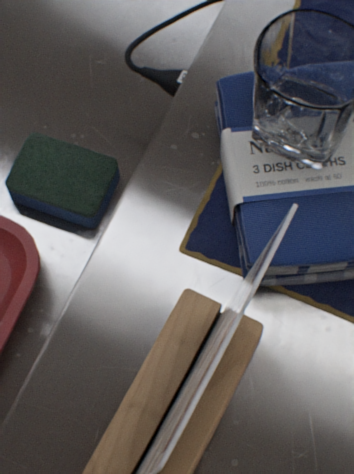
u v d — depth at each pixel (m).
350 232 0.583
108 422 0.590
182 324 0.578
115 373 0.603
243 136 0.620
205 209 0.646
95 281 0.630
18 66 0.886
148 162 0.665
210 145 0.668
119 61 0.880
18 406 0.598
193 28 0.892
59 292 0.786
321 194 0.599
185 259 0.633
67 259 0.798
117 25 0.899
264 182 0.605
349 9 0.712
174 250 0.636
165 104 0.857
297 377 0.594
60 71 0.880
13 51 0.894
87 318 0.620
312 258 0.578
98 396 0.597
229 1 0.723
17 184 0.795
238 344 0.570
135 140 0.843
